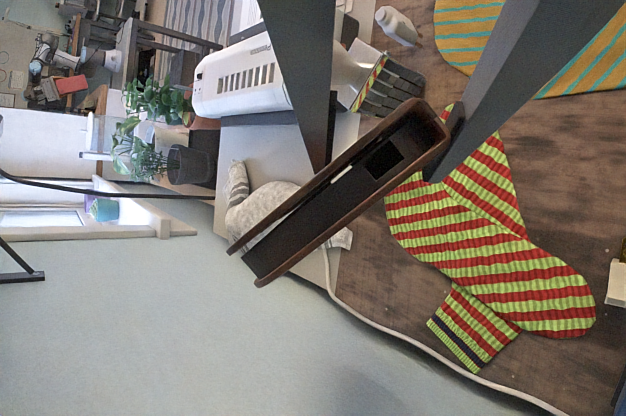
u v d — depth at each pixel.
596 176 0.213
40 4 3.081
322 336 0.364
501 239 0.258
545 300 0.235
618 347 0.201
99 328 0.313
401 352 0.349
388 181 0.093
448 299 0.297
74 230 0.593
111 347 0.286
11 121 1.209
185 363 0.283
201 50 1.961
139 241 0.640
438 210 0.301
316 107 0.082
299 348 0.333
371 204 0.092
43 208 1.225
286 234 0.100
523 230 0.249
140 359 0.277
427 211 0.311
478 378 0.275
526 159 0.249
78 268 0.456
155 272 0.489
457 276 0.285
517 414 0.259
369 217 0.368
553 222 0.236
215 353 0.305
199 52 1.984
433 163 0.102
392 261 0.346
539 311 0.238
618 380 0.199
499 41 0.066
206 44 1.946
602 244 0.211
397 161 0.114
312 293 0.487
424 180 0.111
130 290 0.413
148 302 0.388
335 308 0.444
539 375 0.241
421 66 0.316
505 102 0.074
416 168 0.089
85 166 1.442
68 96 3.012
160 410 0.222
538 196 0.244
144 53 3.594
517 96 0.072
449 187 0.294
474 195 0.277
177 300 0.405
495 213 0.265
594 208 0.215
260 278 0.107
